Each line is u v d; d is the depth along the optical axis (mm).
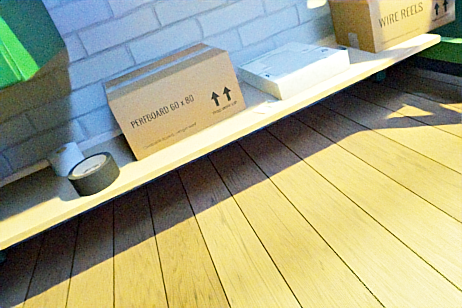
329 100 1237
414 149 844
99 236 933
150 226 903
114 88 812
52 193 772
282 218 777
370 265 601
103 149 915
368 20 885
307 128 1107
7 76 436
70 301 748
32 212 719
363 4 877
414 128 922
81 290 768
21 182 888
